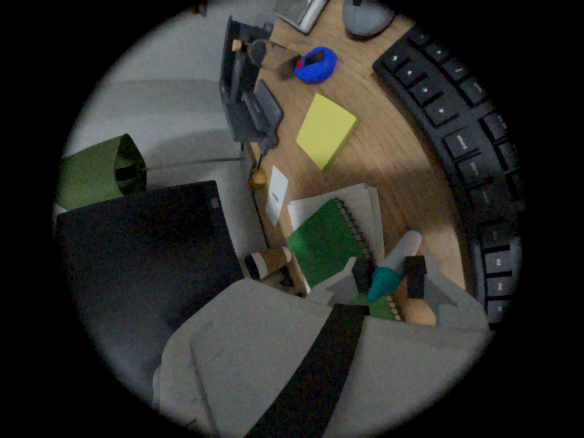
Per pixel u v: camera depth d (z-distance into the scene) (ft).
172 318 0.441
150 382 0.276
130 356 0.287
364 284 0.223
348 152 0.460
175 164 0.990
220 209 0.723
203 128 1.695
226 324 0.178
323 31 0.325
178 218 0.602
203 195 0.701
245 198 1.628
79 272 0.287
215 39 1.417
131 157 0.895
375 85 0.297
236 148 1.830
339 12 0.241
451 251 0.252
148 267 0.466
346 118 0.391
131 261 0.435
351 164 0.465
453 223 0.242
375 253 0.424
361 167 0.436
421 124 0.214
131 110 1.218
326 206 0.520
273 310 0.179
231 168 1.682
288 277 1.173
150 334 0.369
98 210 0.404
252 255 0.937
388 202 0.387
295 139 0.687
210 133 1.720
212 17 1.049
